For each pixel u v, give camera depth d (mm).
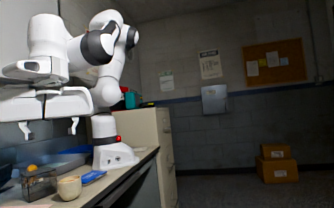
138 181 1206
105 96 741
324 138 2229
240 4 2478
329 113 2222
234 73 2471
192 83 2587
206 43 2559
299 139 2286
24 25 967
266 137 2368
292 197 1684
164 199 1263
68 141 1207
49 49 418
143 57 2750
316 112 2253
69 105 433
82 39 467
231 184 2122
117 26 636
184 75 2613
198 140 2551
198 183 2257
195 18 2599
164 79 2672
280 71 2336
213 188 2069
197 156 2548
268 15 2397
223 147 2479
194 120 2569
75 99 443
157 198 1177
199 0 2343
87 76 1487
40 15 425
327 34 2247
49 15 435
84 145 1284
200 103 2557
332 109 2217
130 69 2403
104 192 557
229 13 2502
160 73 2686
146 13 2524
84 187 577
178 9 2507
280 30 2362
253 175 2314
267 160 2087
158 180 1209
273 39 2377
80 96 447
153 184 1184
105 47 482
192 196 1930
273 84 2344
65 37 467
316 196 1653
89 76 1514
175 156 2613
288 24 2343
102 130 785
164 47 2689
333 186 1797
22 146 901
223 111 2408
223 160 2474
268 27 2394
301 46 2289
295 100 2306
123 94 1634
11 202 510
